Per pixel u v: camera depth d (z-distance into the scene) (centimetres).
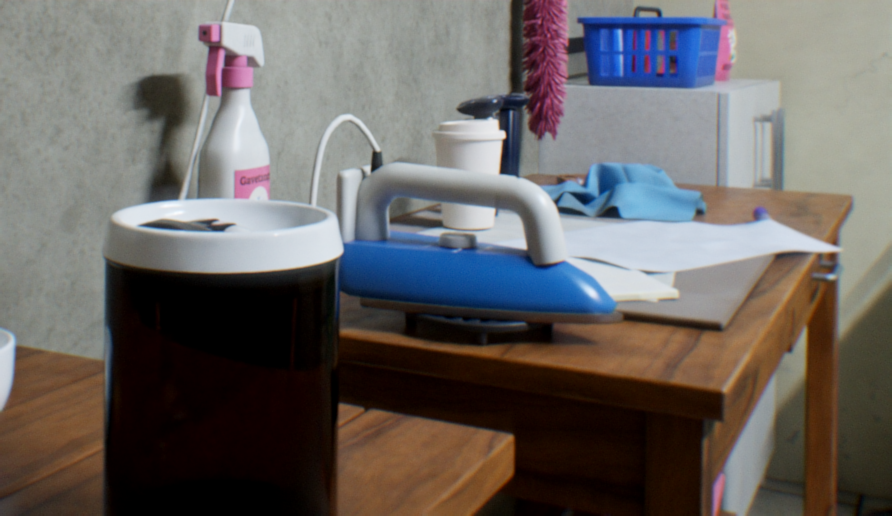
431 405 96.9
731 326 101.0
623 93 211.1
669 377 85.6
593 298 94.5
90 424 77.0
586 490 90.7
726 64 250.9
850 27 259.0
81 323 104.1
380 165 104.2
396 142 162.7
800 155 264.2
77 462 70.9
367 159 154.6
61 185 101.5
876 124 256.6
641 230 145.0
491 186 98.1
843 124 259.8
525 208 96.5
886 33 255.5
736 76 270.6
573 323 94.1
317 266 55.6
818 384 185.5
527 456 93.0
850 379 259.6
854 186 258.9
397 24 162.3
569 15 235.1
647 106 209.1
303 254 55.0
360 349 96.7
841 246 260.2
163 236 54.0
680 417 86.1
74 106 102.8
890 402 255.8
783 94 265.8
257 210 64.2
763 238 140.0
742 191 191.3
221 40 107.8
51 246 100.5
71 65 102.4
